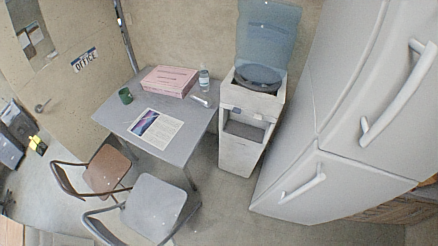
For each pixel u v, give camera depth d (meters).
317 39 0.549
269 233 1.026
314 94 0.491
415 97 0.128
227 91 0.723
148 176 0.923
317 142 0.378
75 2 0.578
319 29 0.527
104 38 0.965
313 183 0.366
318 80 0.472
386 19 0.113
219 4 0.732
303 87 0.683
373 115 0.210
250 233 1.039
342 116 0.262
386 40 0.124
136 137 0.801
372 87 0.181
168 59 1.188
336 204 0.536
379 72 0.157
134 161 1.464
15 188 0.876
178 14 0.860
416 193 0.294
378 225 0.817
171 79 1.027
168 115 0.909
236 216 1.143
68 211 0.981
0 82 0.829
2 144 0.789
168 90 0.991
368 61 0.180
